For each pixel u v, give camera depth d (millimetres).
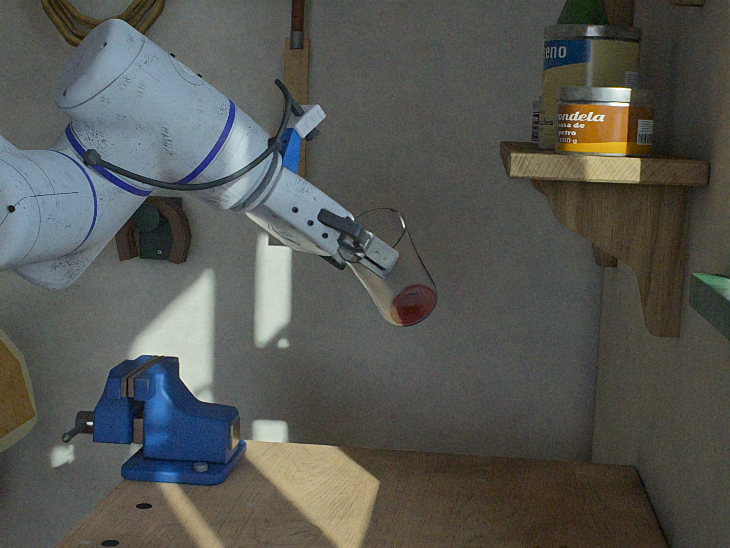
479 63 2114
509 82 2113
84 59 1049
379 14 2122
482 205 2147
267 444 1603
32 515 2317
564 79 1393
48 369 2275
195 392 2250
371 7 2122
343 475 1477
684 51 1348
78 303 2251
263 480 1444
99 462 2288
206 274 2218
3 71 2208
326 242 1161
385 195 2163
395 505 1369
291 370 2224
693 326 1204
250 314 2219
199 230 2208
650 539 1287
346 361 2211
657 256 1275
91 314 2251
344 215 1169
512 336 2172
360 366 2209
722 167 1097
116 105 1038
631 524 1334
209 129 1080
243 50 2156
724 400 1036
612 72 1380
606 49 1374
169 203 2150
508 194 2139
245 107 2169
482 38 2108
